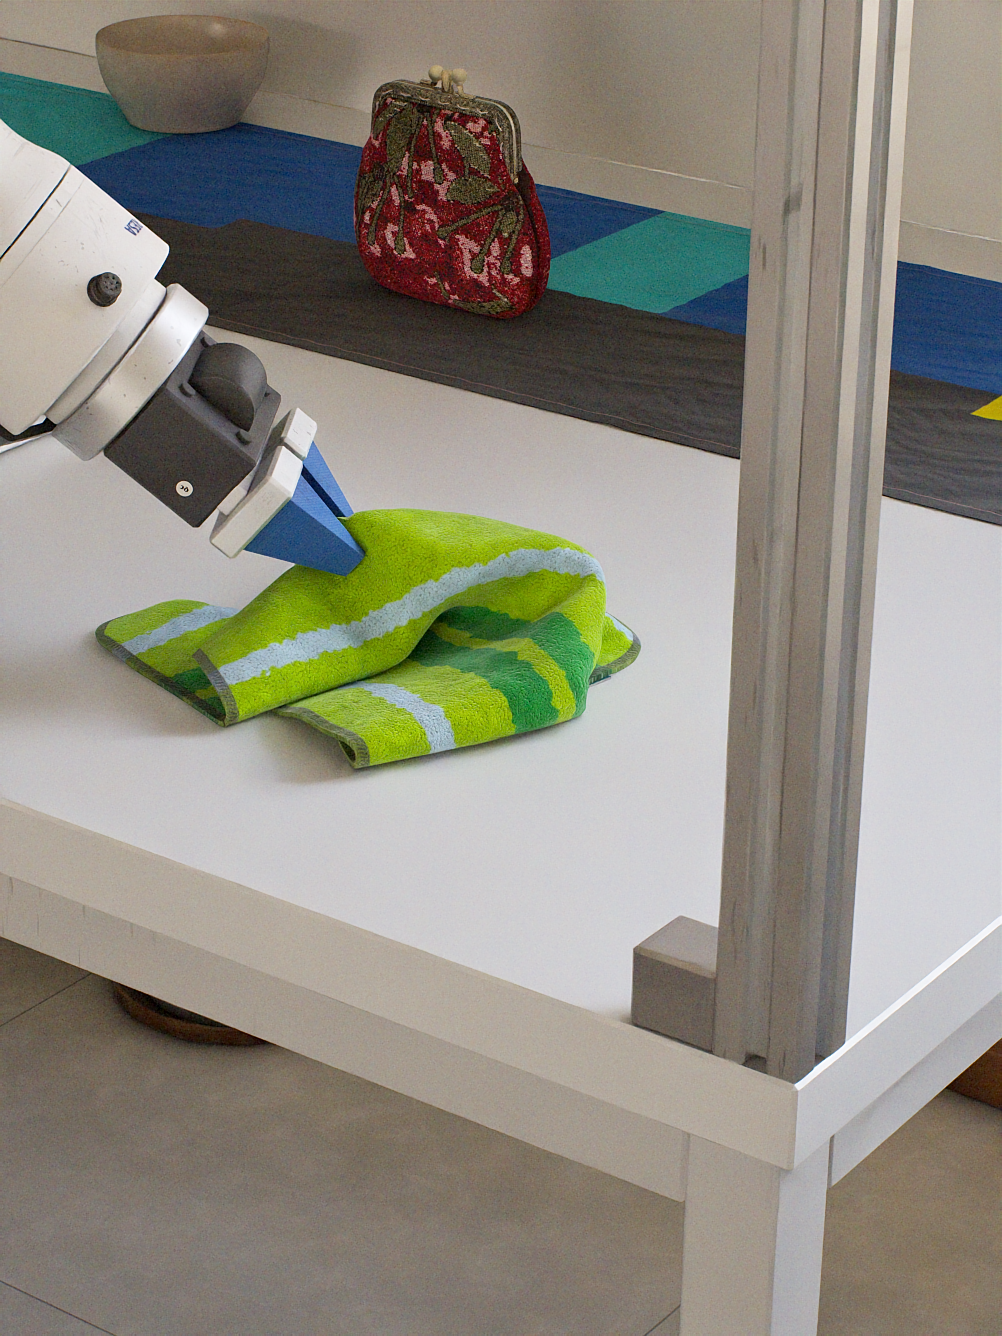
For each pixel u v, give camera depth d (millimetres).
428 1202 2313
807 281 903
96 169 1857
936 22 1743
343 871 1109
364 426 1493
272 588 1237
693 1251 1049
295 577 1240
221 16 2019
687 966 1001
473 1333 2175
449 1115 2416
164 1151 2366
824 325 897
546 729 1211
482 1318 2190
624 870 1113
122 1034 2512
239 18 2012
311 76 1995
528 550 1237
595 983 1044
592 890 1100
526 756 1191
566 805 1156
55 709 1220
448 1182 2336
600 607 1227
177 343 1193
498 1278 2232
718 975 993
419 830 1137
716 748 1199
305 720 1197
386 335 1605
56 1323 2177
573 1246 2267
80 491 1417
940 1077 1103
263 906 1095
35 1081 2449
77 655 1264
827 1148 1043
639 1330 2180
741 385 1548
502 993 1046
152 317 1198
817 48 878
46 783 1165
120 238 1187
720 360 1578
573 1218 2298
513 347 1592
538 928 1076
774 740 961
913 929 1079
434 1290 2218
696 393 1537
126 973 1160
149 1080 2453
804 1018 982
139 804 1152
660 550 1367
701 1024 1005
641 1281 2231
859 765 970
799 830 958
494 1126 1081
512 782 1172
